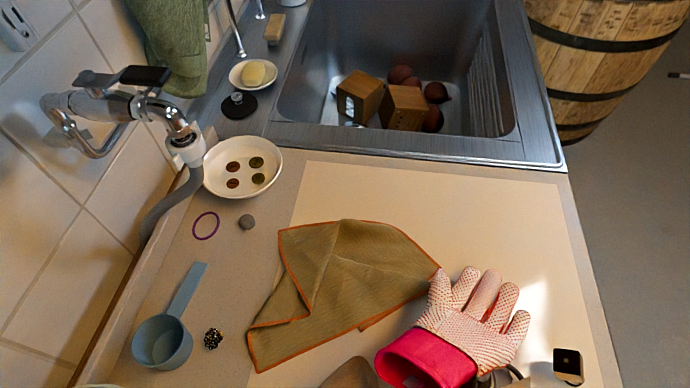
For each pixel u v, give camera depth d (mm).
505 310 415
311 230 517
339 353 423
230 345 433
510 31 789
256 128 642
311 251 478
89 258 458
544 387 397
